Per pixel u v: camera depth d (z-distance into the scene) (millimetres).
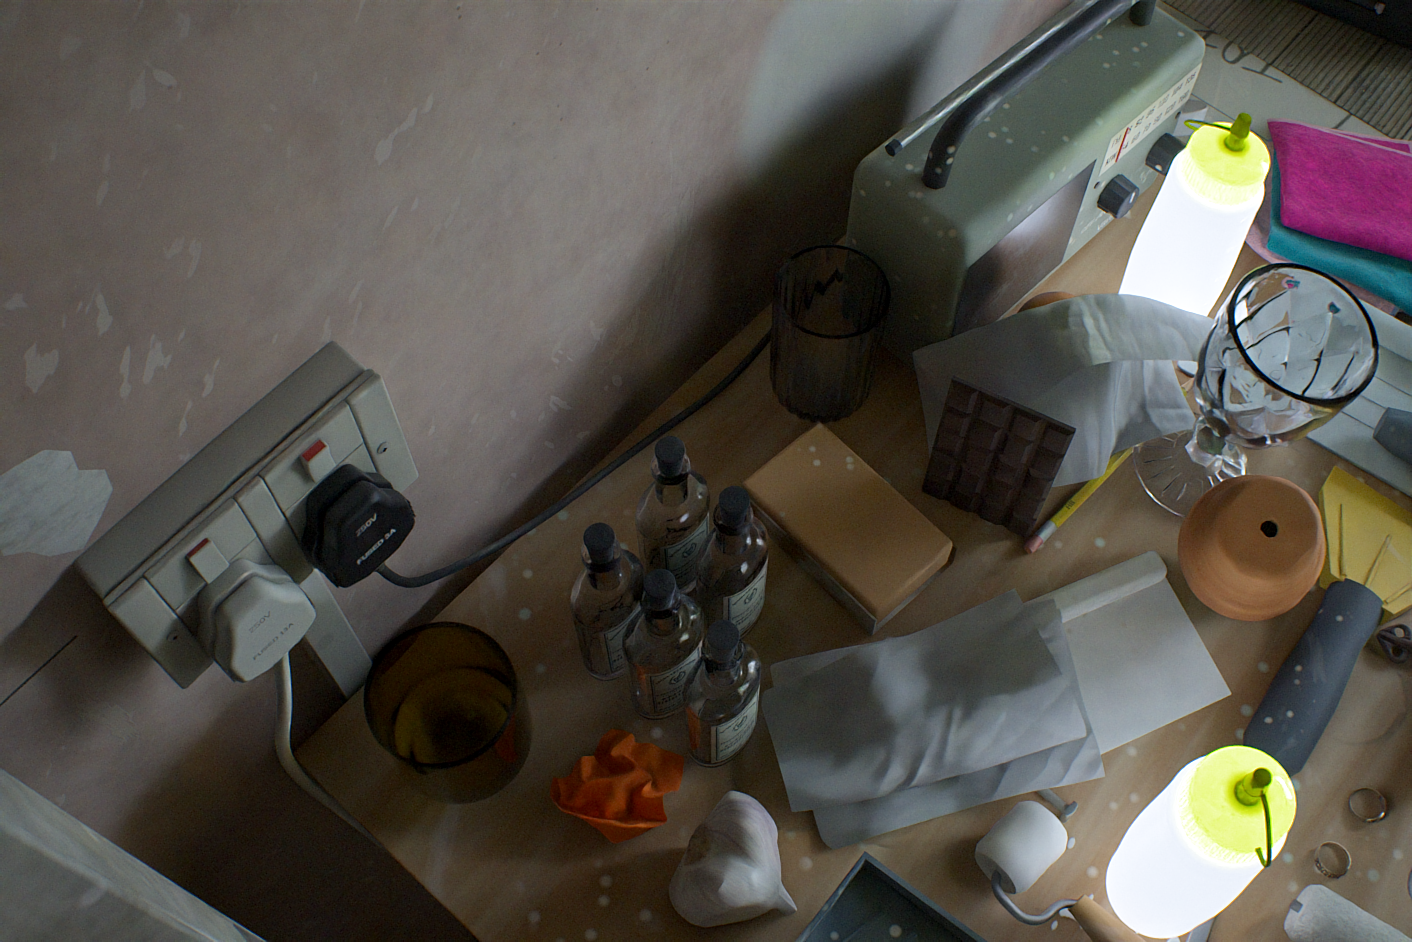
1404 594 772
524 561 790
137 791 659
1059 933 693
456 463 723
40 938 310
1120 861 659
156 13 395
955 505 809
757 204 820
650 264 760
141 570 516
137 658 593
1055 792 730
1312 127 954
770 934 691
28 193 398
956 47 910
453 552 784
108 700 594
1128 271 843
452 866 704
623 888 701
